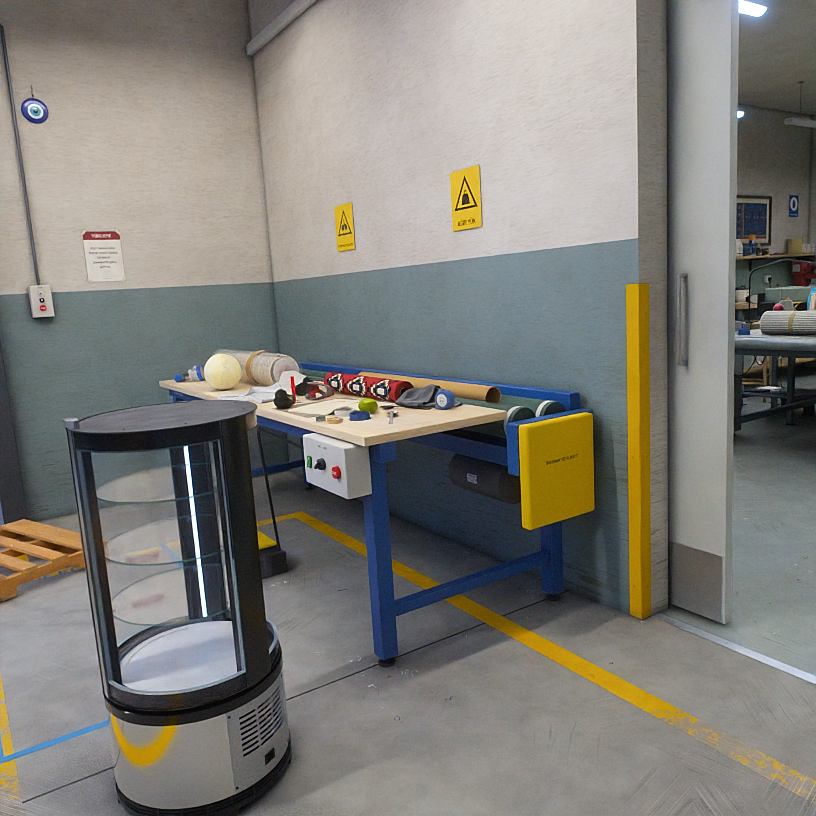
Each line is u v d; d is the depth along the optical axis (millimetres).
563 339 2682
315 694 2205
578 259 2565
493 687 2182
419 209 3342
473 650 2413
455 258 3165
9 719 2172
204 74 4517
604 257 2465
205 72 4520
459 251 3134
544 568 2753
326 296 4265
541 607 2703
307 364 4415
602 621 2562
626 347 2439
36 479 4222
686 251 2379
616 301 2448
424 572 3110
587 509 2527
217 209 4649
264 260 4861
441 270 3265
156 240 4459
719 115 2216
